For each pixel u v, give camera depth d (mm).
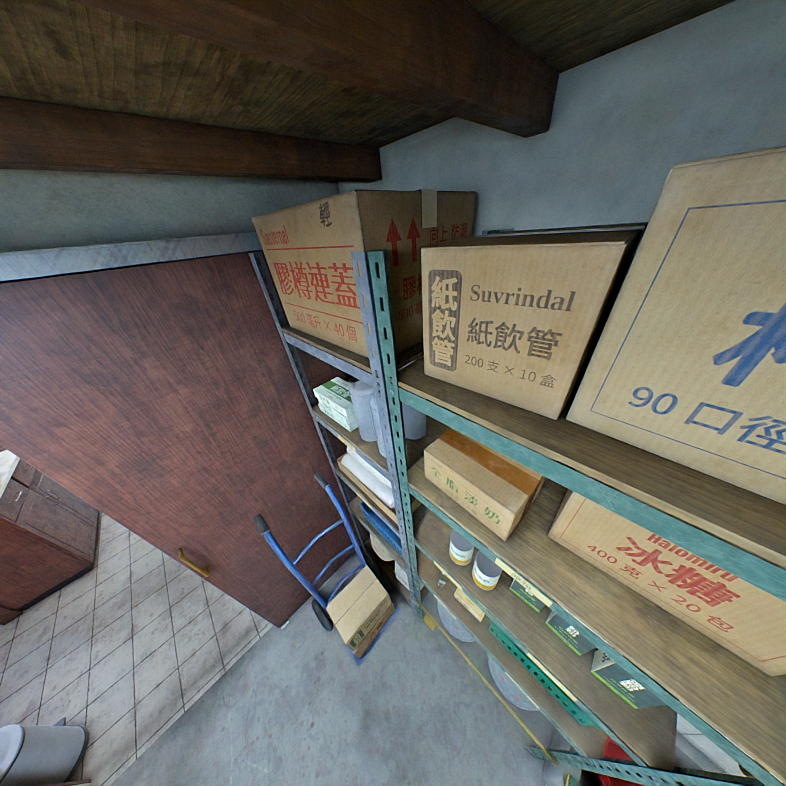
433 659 1375
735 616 343
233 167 514
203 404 797
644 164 401
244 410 896
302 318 714
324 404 962
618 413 295
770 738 310
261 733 1218
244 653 1460
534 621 657
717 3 300
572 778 884
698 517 228
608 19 308
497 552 509
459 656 1376
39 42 259
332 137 596
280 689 1331
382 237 430
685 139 365
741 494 241
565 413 358
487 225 606
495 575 666
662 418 266
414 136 629
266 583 1305
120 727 1271
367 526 1364
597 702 541
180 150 457
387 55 227
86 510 2162
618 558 429
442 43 258
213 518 963
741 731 316
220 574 1081
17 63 282
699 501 239
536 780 1056
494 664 1150
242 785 1106
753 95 317
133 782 1135
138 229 604
